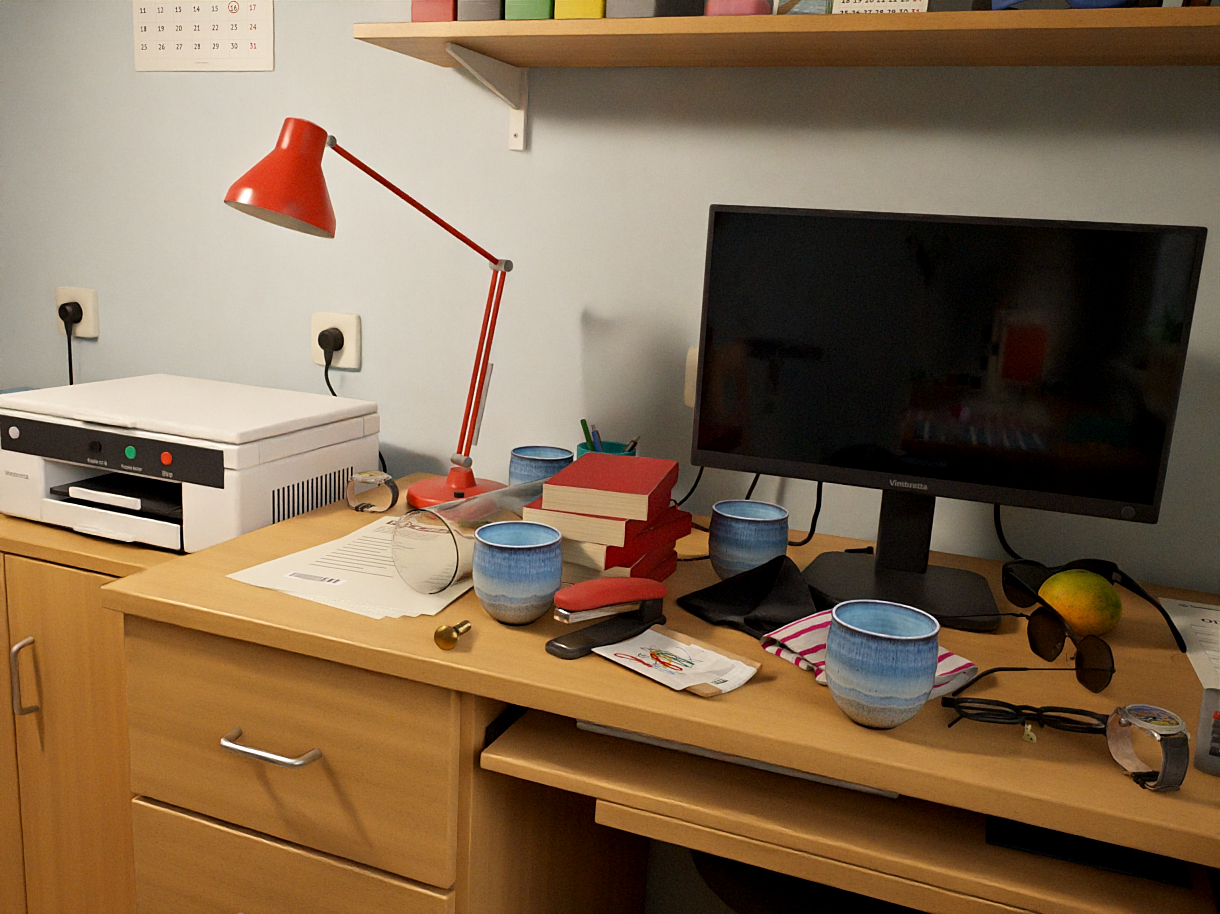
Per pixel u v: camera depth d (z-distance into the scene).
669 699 0.886
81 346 1.894
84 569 1.371
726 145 1.407
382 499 1.466
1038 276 1.088
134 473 1.364
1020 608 1.163
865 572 1.214
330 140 1.230
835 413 1.183
